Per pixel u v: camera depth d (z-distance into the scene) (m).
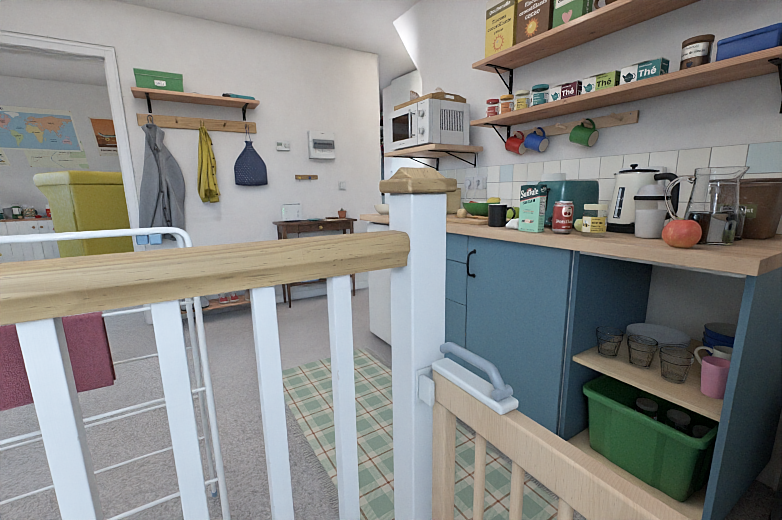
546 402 1.355
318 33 3.106
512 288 1.433
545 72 1.823
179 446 0.440
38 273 0.337
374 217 2.299
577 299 1.233
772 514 1.110
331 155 3.458
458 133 2.183
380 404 1.786
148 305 2.920
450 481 0.597
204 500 0.467
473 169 2.324
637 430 1.135
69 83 4.351
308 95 3.323
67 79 4.228
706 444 0.993
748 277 0.843
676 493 1.077
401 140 2.315
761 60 1.028
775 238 1.087
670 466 1.077
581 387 1.344
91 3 2.469
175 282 0.397
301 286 3.585
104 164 5.182
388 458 1.426
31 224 4.851
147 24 2.642
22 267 0.336
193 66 2.829
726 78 1.198
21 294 0.331
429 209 0.555
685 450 1.033
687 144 1.359
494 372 0.471
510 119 1.852
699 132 1.324
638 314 1.493
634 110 1.484
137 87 2.485
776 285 0.932
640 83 1.279
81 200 3.588
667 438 1.069
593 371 1.372
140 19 2.617
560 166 1.806
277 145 3.230
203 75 2.873
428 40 2.570
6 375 0.619
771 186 1.028
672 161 1.399
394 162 4.596
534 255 1.325
